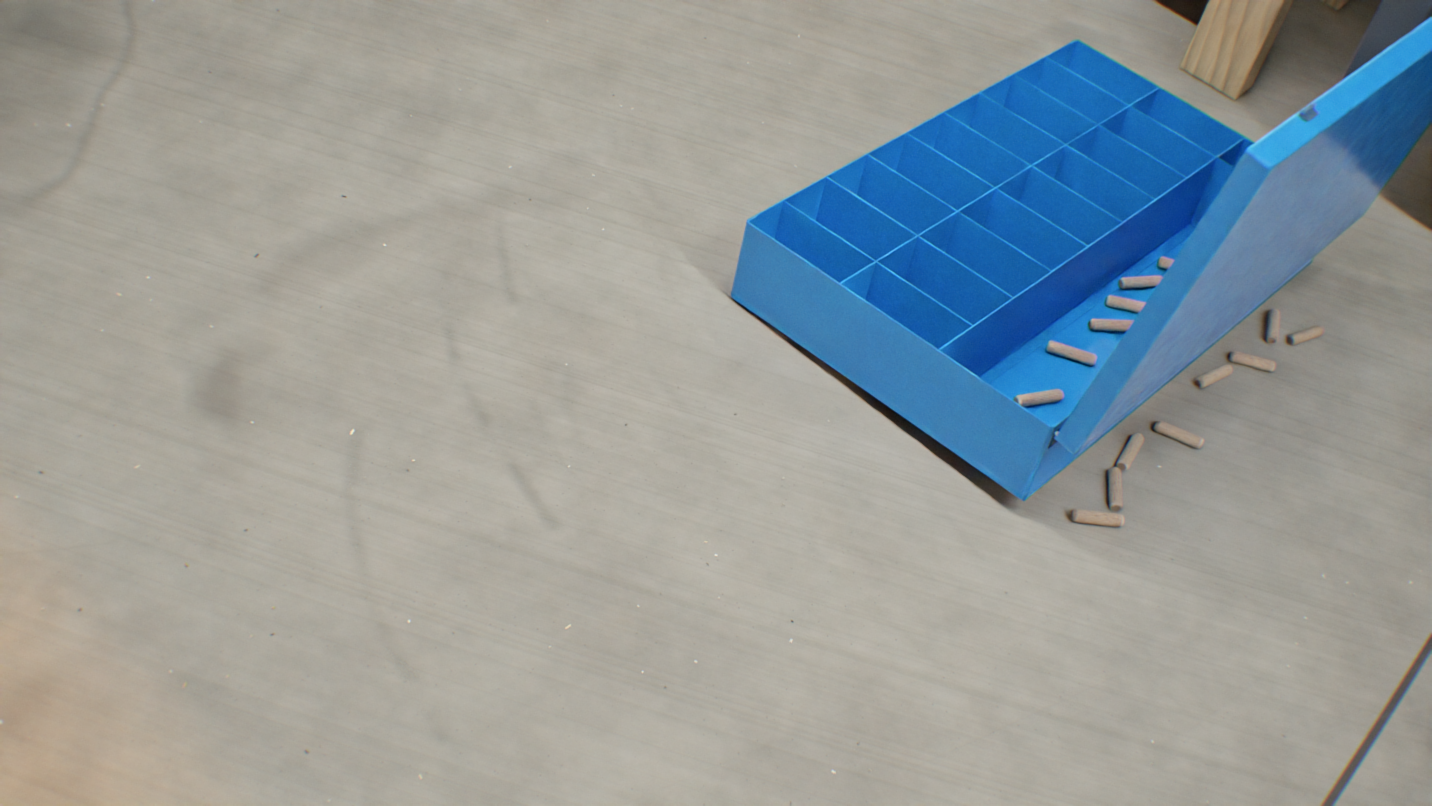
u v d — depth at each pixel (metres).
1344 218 1.478
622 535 1.274
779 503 1.322
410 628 1.185
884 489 1.351
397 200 1.468
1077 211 1.507
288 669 1.145
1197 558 1.363
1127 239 1.514
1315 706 1.283
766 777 1.159
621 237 1.488
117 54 1.531
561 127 1.572
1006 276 1.452
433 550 1.233
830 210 1.476
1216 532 1.386
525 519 1.267
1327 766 1.247
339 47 1.593
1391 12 1.465
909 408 1.377
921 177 1.537
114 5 1.578
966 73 1.748
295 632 1.165
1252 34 1.759
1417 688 1.313
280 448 1.268
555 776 1.129
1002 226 1.501
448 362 1.356
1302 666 1.307
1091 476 1.402
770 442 1.362
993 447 1.335
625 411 1.356
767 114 1.640
